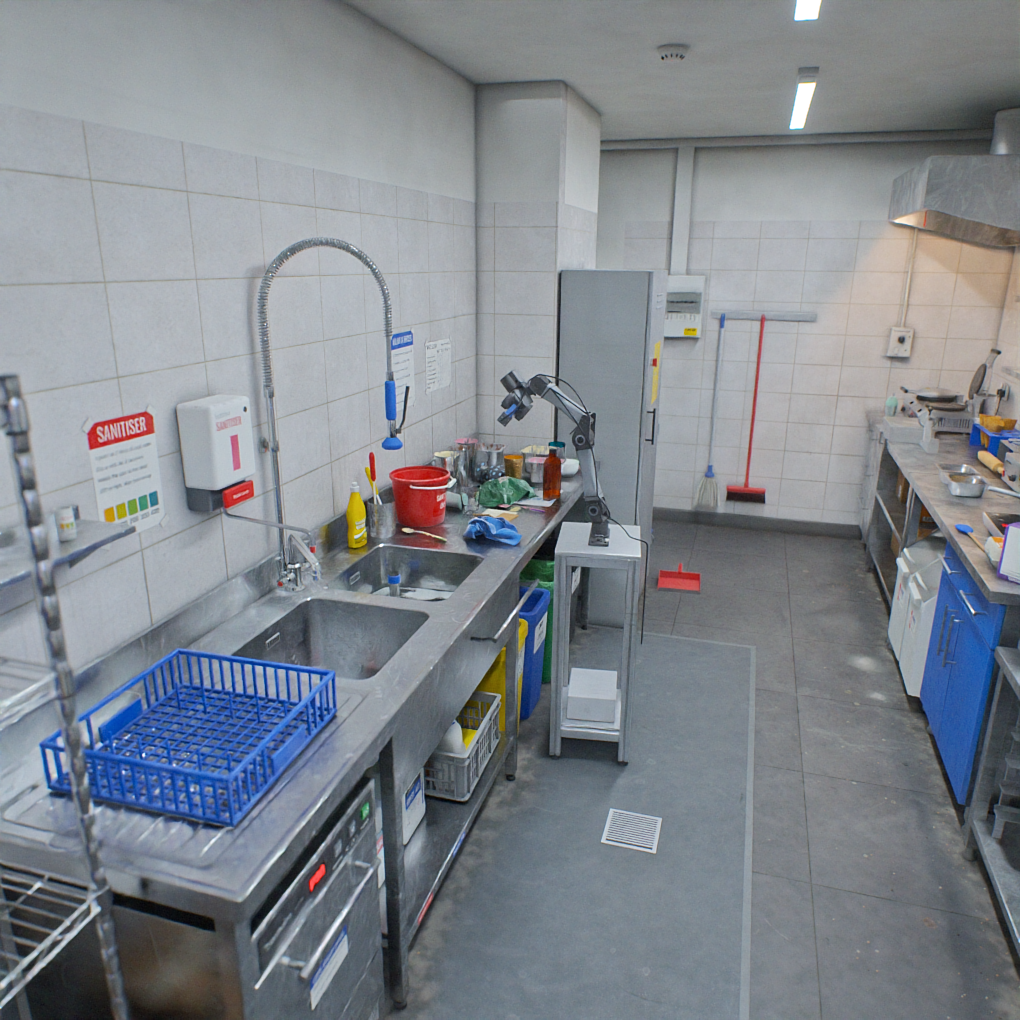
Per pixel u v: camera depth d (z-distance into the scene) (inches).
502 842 105.18
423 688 75.10
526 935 90.73
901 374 207.58
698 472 229.78
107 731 64.33
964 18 102.74
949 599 119.20
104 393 67.98
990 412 174.67
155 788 58.95
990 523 114.11
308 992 62.71
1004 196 149.09
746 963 87.33
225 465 78.39
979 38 111.77
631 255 218.07
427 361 134.51
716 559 206.04
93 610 69.07
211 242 79.31
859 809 112.25
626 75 136.00
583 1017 80.96
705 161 206.36
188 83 74.15
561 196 147.28
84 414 66.14
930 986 84.86
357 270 108.43
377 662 92.98
